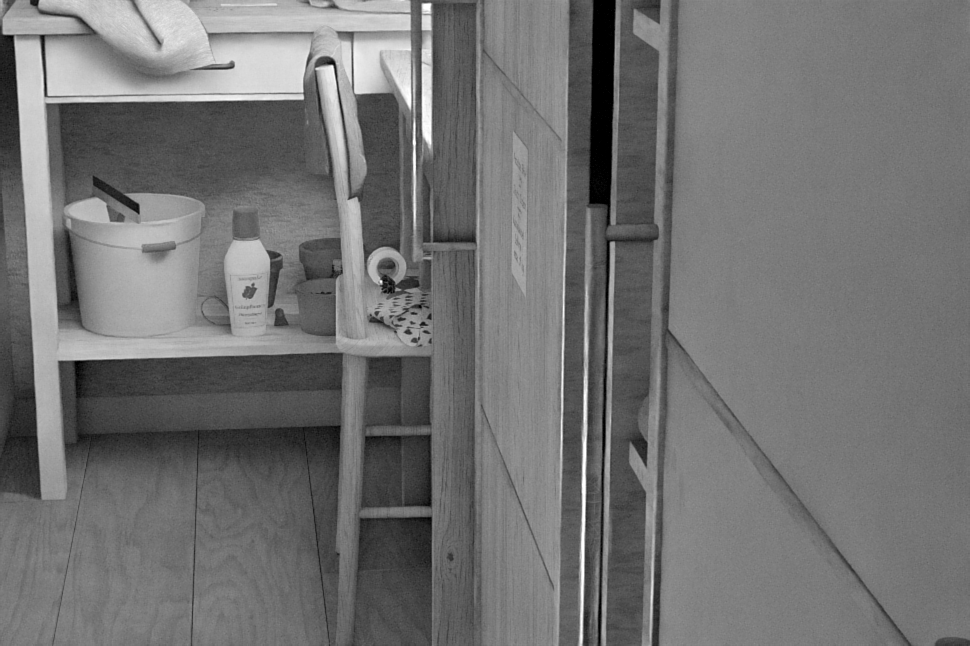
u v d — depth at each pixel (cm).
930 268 67.7
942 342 66.7
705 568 101.9
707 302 99.8
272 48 324.2
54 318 330.8
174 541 321.9
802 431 83.6
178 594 301.8
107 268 336.0
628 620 165.1
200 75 324.0
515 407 192.9
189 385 371.9
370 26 322.3
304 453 362.2
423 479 333.9
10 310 364.0
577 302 160.0
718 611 99.4
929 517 68.5
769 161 87.5
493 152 203.7
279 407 374.7
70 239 341.5
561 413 162.5
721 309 97.0
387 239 369.0
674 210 106.7
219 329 345.0
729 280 95.2
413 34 208.6
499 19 196.3
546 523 175.3
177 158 360.3
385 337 272.0
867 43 73.7
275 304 360.7
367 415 377.3
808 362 82.4
